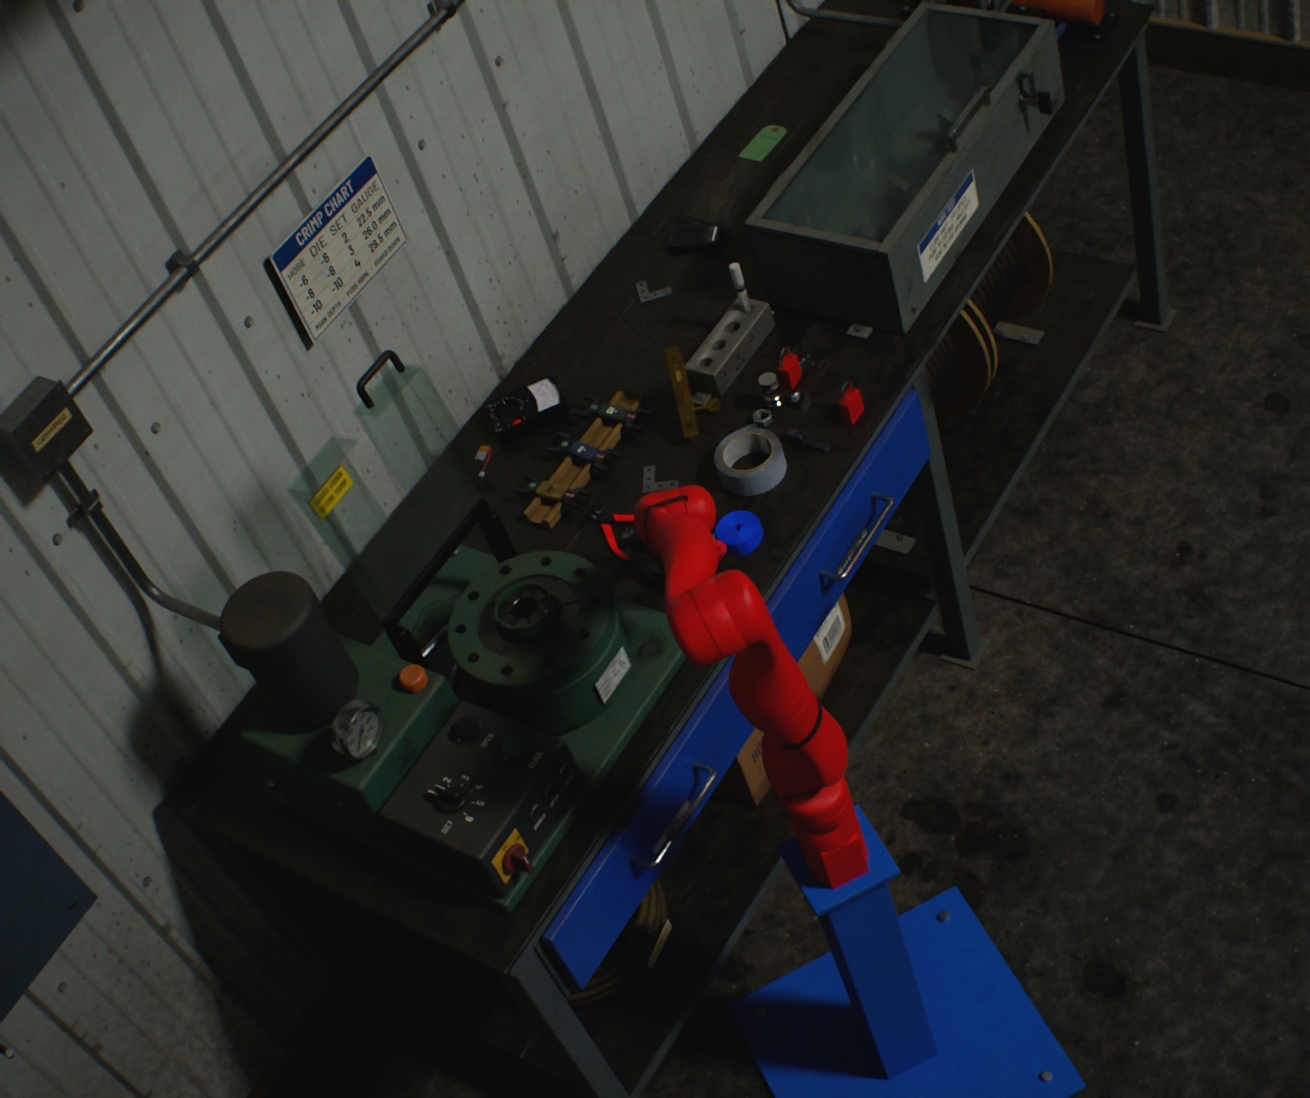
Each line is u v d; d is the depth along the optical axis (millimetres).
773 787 2505
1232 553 3738
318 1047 3369
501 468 3149
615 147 3433
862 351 3131
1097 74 3498
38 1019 2760
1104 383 4140
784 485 2967
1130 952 3208
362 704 2494
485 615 2702
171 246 2607
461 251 3137
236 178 2678
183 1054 3078
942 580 3545
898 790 3557
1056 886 3334
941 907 3350
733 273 3117
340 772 2540
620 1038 3137
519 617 2693
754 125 3638
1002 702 3635
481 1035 3203
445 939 2544
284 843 2722
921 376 3156
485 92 3103
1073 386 3951
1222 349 4124
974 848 3431
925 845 3461
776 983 3327
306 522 3015
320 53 2745
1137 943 3217
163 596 2690
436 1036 3428
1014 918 3312
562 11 3206
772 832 3348
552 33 3210
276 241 2779
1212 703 3512
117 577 2684
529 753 2555
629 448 3107
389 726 2575
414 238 3054
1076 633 3702
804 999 3291
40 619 2578
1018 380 3956
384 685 2628
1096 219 4515
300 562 3028
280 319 2833
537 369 3298
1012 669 3682
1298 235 4313
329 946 3178
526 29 3147
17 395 2440
